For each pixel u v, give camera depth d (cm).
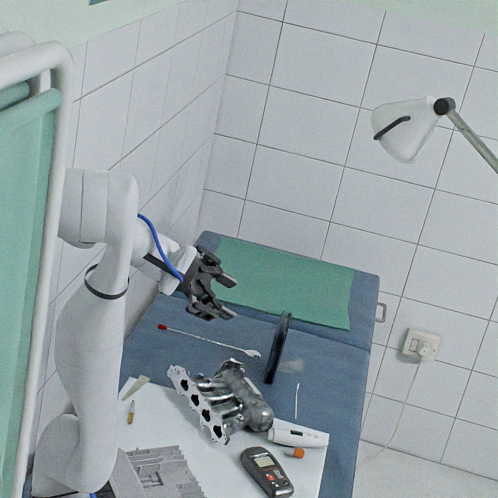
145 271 147.8
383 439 323.1
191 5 216.4
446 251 292.4
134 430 186.9
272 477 177.3
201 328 232.9
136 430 187.0
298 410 206.6
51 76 65.7
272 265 278.4
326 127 284.7
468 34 266.6
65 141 68.0
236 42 280.2
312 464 188.8
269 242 303.1
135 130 194.8
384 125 163.9
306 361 228.5
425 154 281.9
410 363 309.8
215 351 223.4
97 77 160.2
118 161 187.8
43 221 69.6
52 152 67.9
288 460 188.3
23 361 74.4
